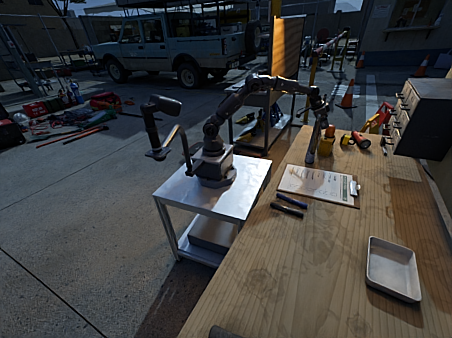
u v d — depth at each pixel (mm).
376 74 6221
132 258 1568
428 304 523
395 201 815
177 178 1271
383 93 4639
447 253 630
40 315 1289
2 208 2124
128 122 4002
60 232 1818
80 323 1237
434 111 681
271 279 590
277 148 2846
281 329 492
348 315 509
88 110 4733
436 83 801
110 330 1197
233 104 975
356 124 3359
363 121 3442
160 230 1777
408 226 715
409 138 749
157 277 1435
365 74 6318
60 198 2204
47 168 2730
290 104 4372
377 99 4326
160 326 1196
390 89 4856
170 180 1258
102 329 1204
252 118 3780
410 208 782
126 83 7200
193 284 1383
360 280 575
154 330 1182
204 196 1121
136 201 2101
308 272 601
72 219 1940
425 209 774
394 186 887
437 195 1946
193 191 1161
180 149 2973
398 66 6959
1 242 1769
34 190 2346
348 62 8269
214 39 4874
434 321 495
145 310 1269
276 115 3411
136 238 1720
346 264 615
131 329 1194
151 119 568
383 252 636
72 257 1605
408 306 521
